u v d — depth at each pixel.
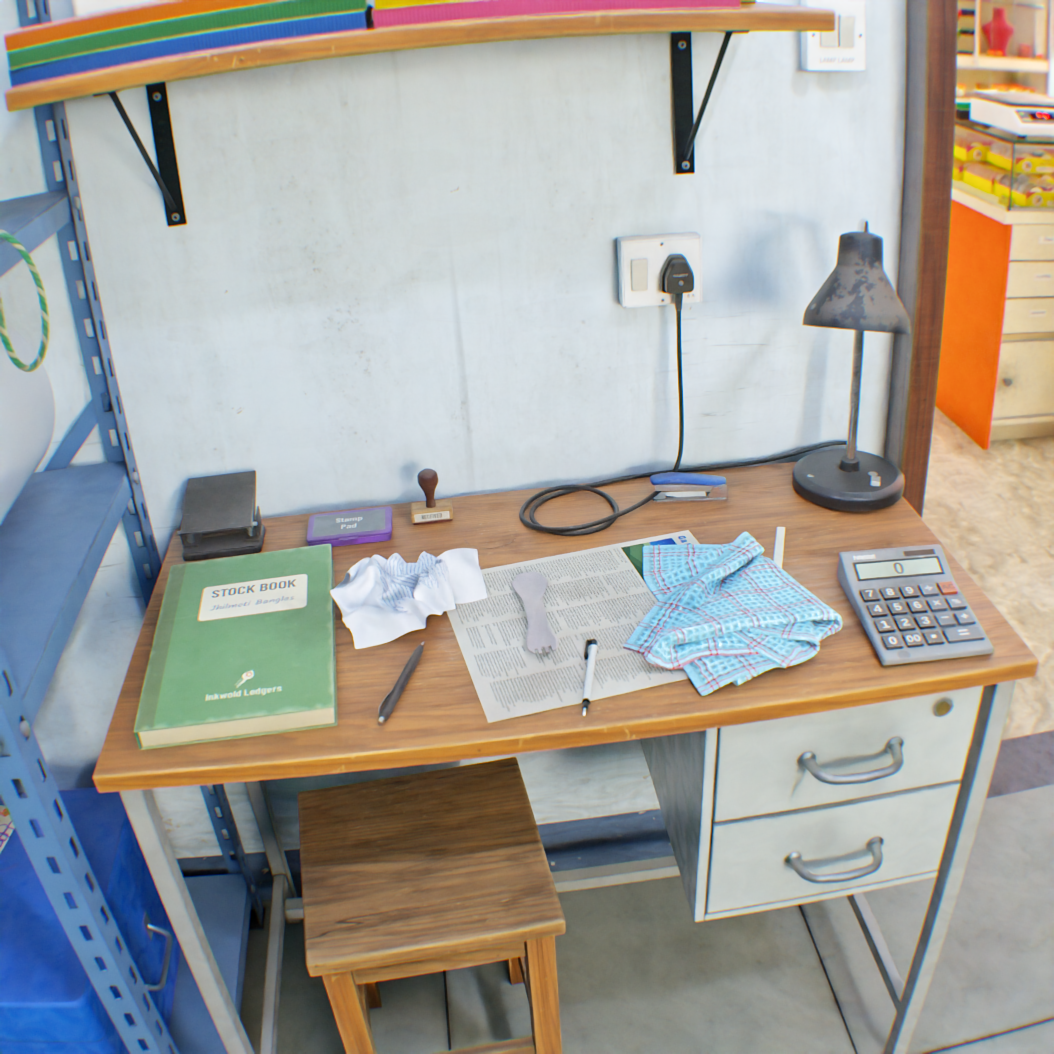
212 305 1.278
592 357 1.363
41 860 0.937
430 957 1.164
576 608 1.166
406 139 1.204
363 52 0.903
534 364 1.360
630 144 1.231
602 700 1.025
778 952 1.613
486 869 1.252
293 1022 1.557
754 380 1.400
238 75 1.144
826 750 1.063
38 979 1.161
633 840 1.796
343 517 1.357
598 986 1.590
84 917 0.979
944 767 1.098
